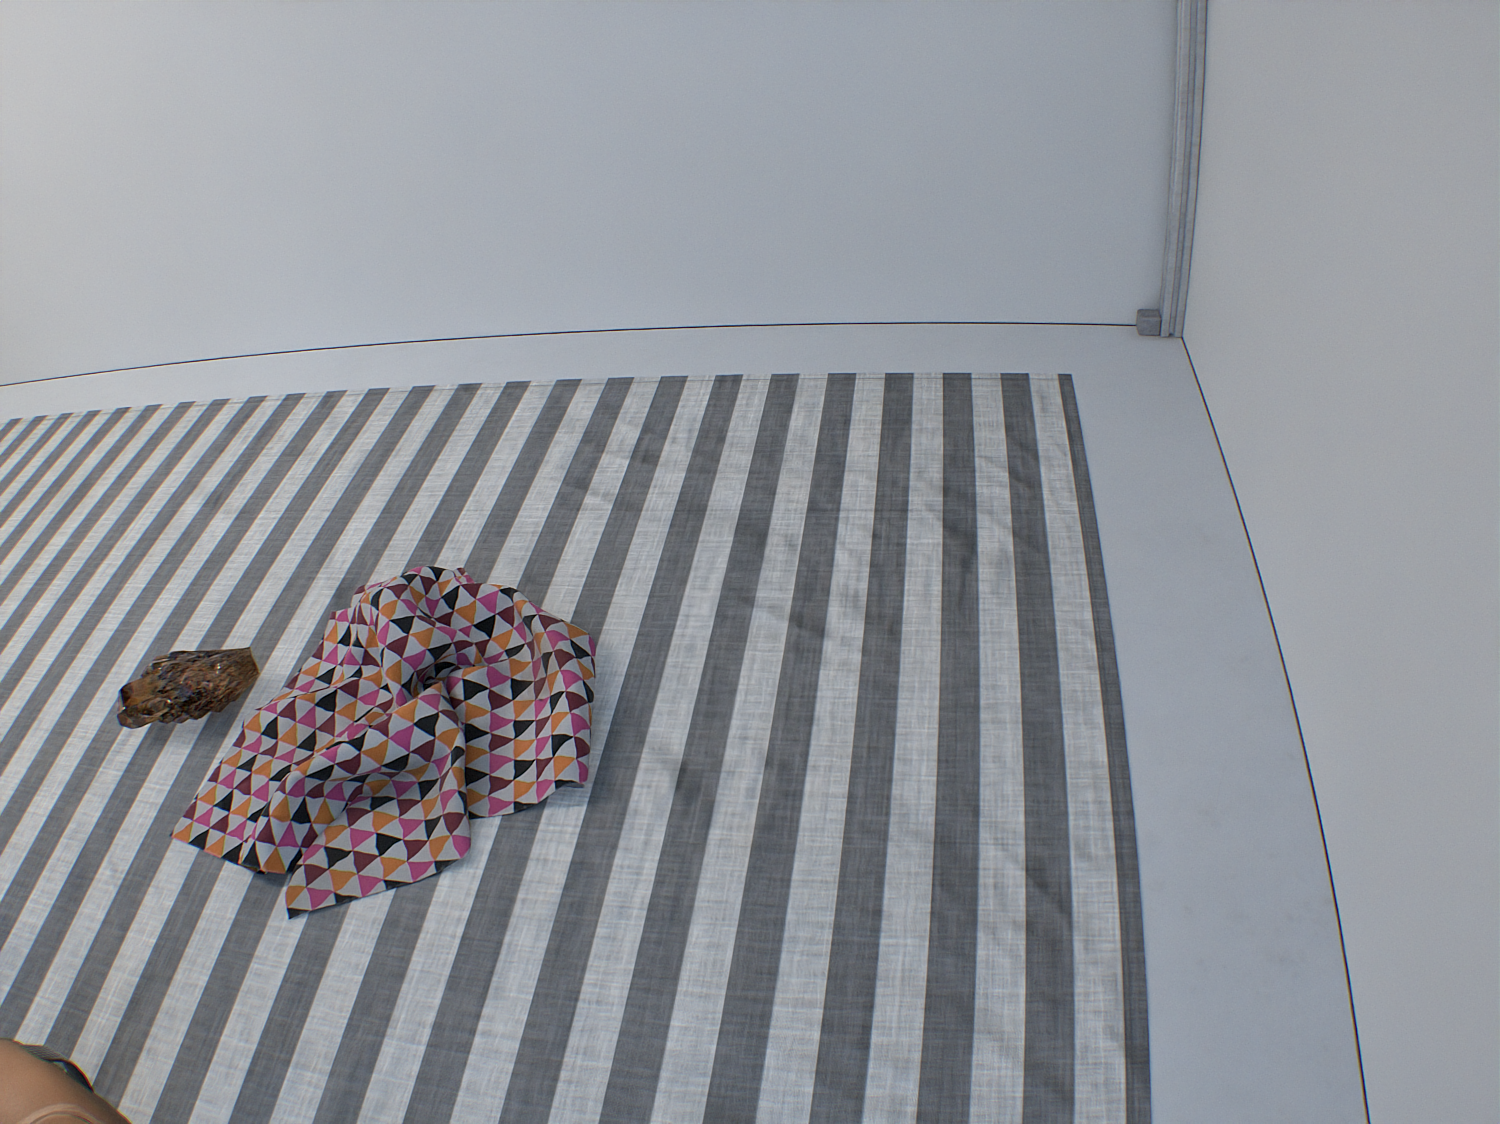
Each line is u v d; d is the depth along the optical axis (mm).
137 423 991
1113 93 765
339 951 525
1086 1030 451
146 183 931
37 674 718
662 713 630
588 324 988
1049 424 801
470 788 599
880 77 791
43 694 700
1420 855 381
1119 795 547
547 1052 474
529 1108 452
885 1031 466
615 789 592
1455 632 364
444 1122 448
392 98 852
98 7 800
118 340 1072
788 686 635
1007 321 921
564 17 789
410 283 981
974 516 731
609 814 579
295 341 1044
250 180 920
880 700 619
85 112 878
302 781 569
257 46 824
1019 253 875
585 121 850
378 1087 464
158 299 1027
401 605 646
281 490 857
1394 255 413
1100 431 790
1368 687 459
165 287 1016
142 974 516
